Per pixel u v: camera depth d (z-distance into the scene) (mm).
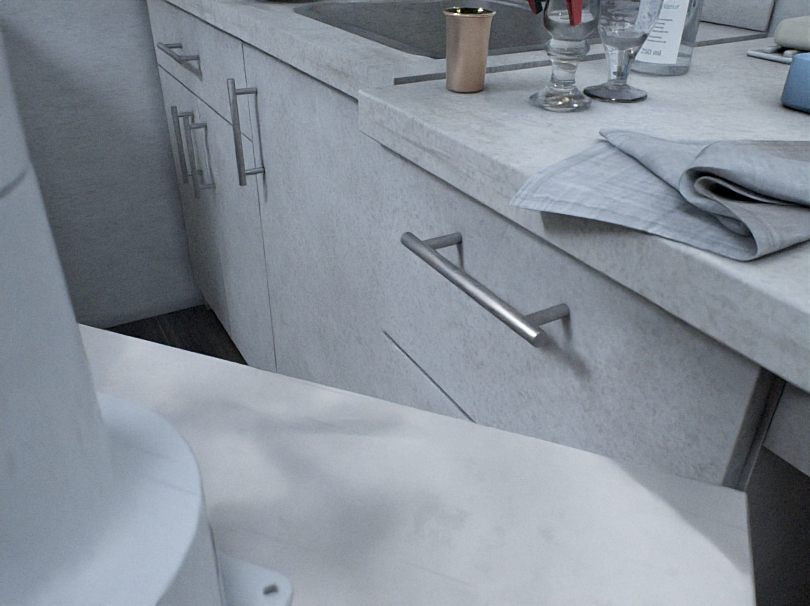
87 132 1651
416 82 653
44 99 1575
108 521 181
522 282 494
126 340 397
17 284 139
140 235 1829
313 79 855
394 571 264
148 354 385
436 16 1121
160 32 1525
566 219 405
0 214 133
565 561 270
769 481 405
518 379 530
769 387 355
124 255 1832
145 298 1917
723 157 386
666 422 405
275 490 299
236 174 1276
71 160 1661
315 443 325
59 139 1627
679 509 294
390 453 320
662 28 637
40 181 1647
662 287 354
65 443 160
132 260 1849
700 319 338
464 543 276
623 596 257
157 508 193
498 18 1112
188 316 1957
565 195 395
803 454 353
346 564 267
